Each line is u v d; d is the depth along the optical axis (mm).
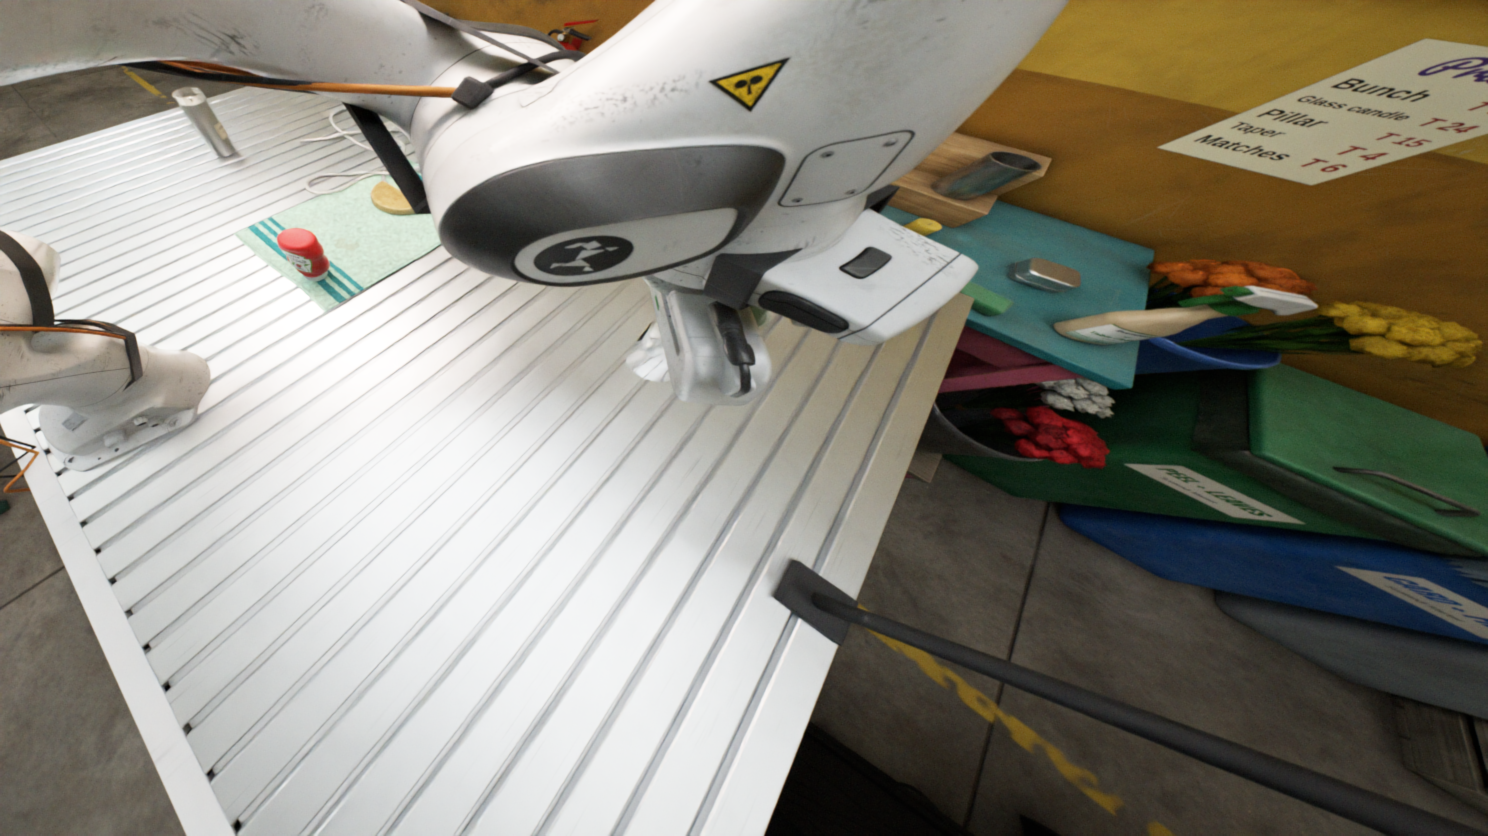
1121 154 853
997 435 919
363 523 483
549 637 417
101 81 3006
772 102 102
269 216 849
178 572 461
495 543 479
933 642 329
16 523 1143
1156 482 910
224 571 453
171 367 535
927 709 906
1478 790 792
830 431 565
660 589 442
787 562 458
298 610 431
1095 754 863
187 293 713
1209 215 831
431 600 436
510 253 135
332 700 387
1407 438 767
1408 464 736
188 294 712
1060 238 931
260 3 146
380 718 380
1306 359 871
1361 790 183
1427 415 817
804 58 93
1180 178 825
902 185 963
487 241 136
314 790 352
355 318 688
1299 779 193
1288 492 767
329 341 649
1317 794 188
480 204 128
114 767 852
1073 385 882
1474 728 880
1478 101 605
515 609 431
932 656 963
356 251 776
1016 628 998
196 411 570
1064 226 957
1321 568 820
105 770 849
